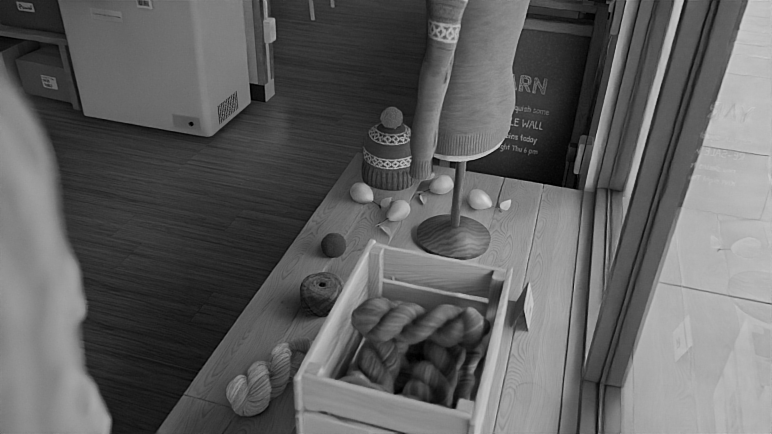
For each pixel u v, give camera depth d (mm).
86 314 2350
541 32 2618
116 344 2234
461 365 1179
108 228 2785
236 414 1447
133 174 3154
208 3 3149
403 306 1087
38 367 194
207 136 3406
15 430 174
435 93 1528
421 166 1626
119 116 3496
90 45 3316
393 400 928
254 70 3795
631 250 1302
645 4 1884
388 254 1226
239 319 1694
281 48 4627
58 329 211
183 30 3122
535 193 2254
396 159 2170
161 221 2840
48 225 199
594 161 2215
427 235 1990
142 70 3305
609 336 1422
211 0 3170
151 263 2600
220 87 3404
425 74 1521
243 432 1408
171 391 2075
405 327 1095
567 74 2641
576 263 1941
